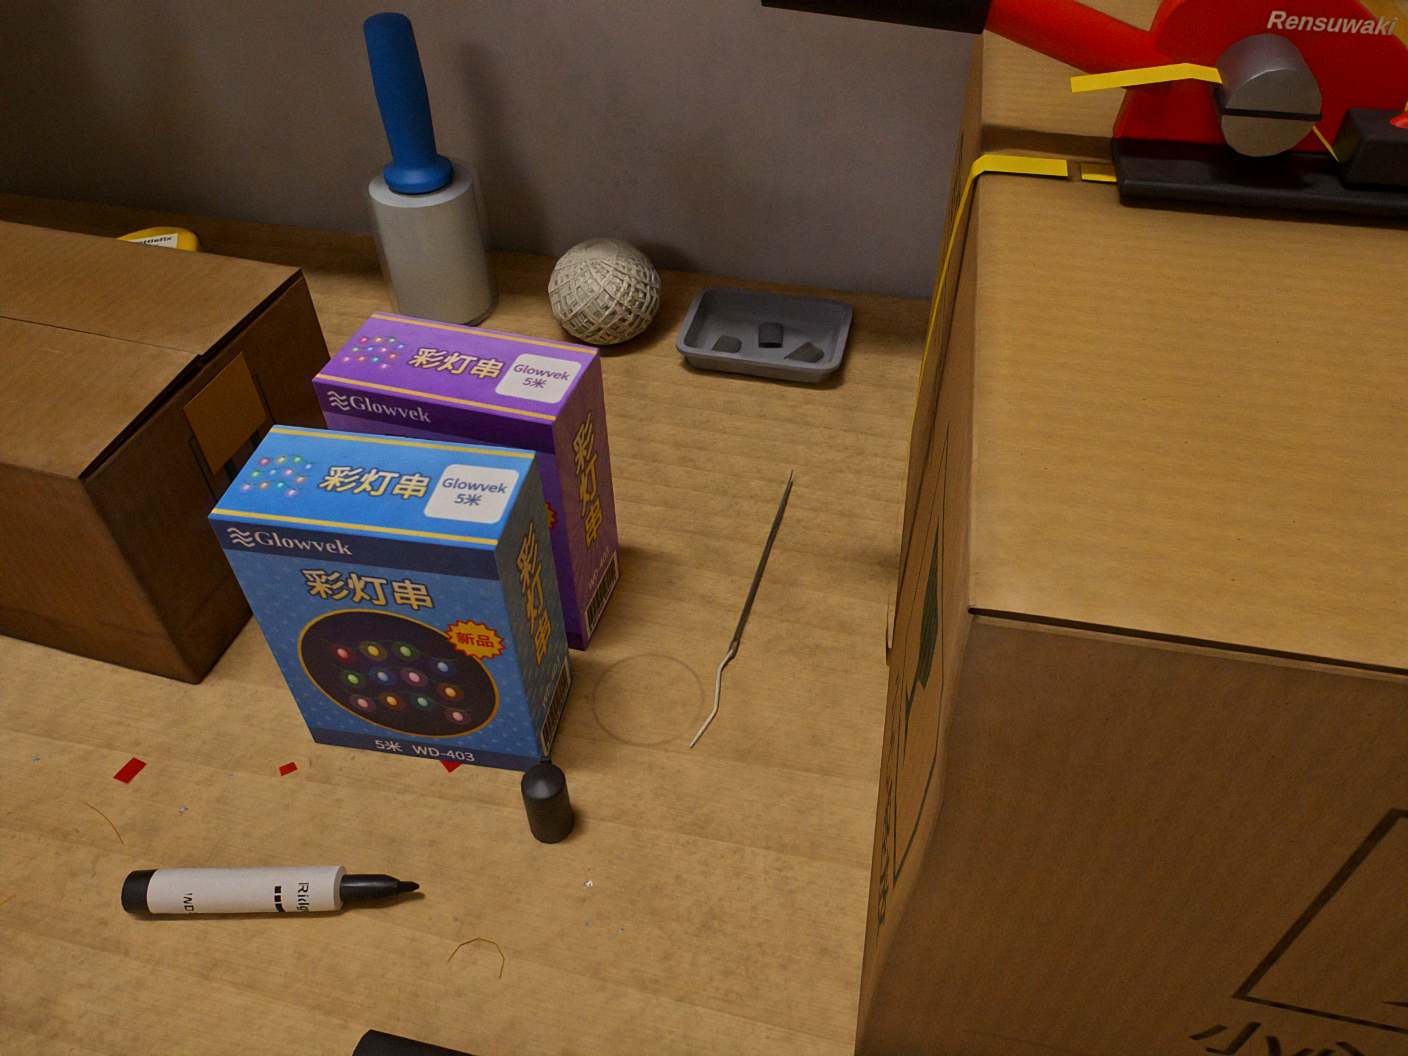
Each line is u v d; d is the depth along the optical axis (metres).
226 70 0.841
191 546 0.532
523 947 0.456
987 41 0.455
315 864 0.485
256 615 0.462
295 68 0.825
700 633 0.581
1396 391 0.277
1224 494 0.249
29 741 0.535
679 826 0.497
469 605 0.432
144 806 0.508
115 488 0.475
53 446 0.468
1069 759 0.256
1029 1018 0.358
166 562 0.516
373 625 0.453
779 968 0.448
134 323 0.534
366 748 0.527
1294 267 0.322
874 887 0.422
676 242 0.853
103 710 0.548
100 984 0.447
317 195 0.903
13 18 0.853
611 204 0.843
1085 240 0.334
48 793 0.513
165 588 0.519
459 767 0.521
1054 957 0.327
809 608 0.593
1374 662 0.214
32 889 0.478
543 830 0.483
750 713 0.542
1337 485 0.251
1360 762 0.234
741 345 0.773
